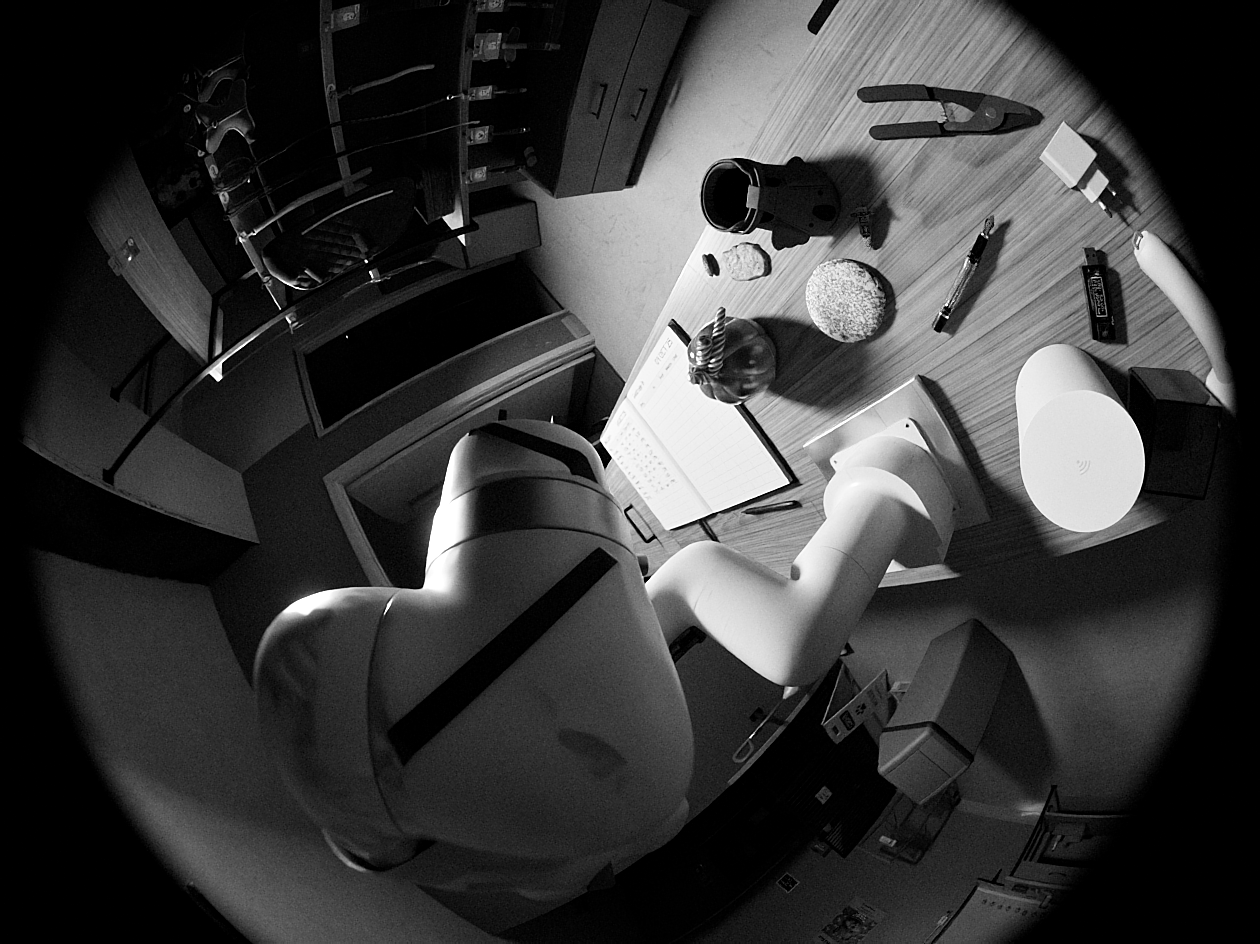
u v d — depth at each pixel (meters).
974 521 0.265
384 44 0.346
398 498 2.277
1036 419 0.123
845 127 0.172
